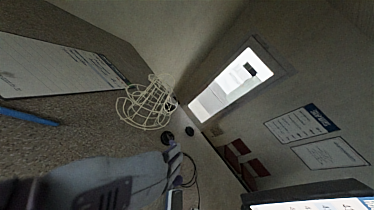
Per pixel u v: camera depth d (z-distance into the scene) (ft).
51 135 0.652
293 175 5.439
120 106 1.111
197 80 6.440
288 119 4.753
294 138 4.879
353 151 4.147
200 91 6.577
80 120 0.793
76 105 0.837
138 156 0.356
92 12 1.614
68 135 0.701
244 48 4.741
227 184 1.657
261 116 5.263
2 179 0.487
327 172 4.737
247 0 4.034
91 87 1.008
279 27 4.038
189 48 3.960
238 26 4.620
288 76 4.303
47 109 0.712
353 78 3.621
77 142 0.708
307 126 4.522
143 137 1.075
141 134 1.080
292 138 4.916
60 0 1.378
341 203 0.737
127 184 0.294
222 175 1.711
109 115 0.967
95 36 1.563
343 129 4.086
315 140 4.564
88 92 0.958
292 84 4.336
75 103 0.841
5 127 0.570
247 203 1.037
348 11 3.224
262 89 4.850
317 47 3.759
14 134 0.573
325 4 3.453
